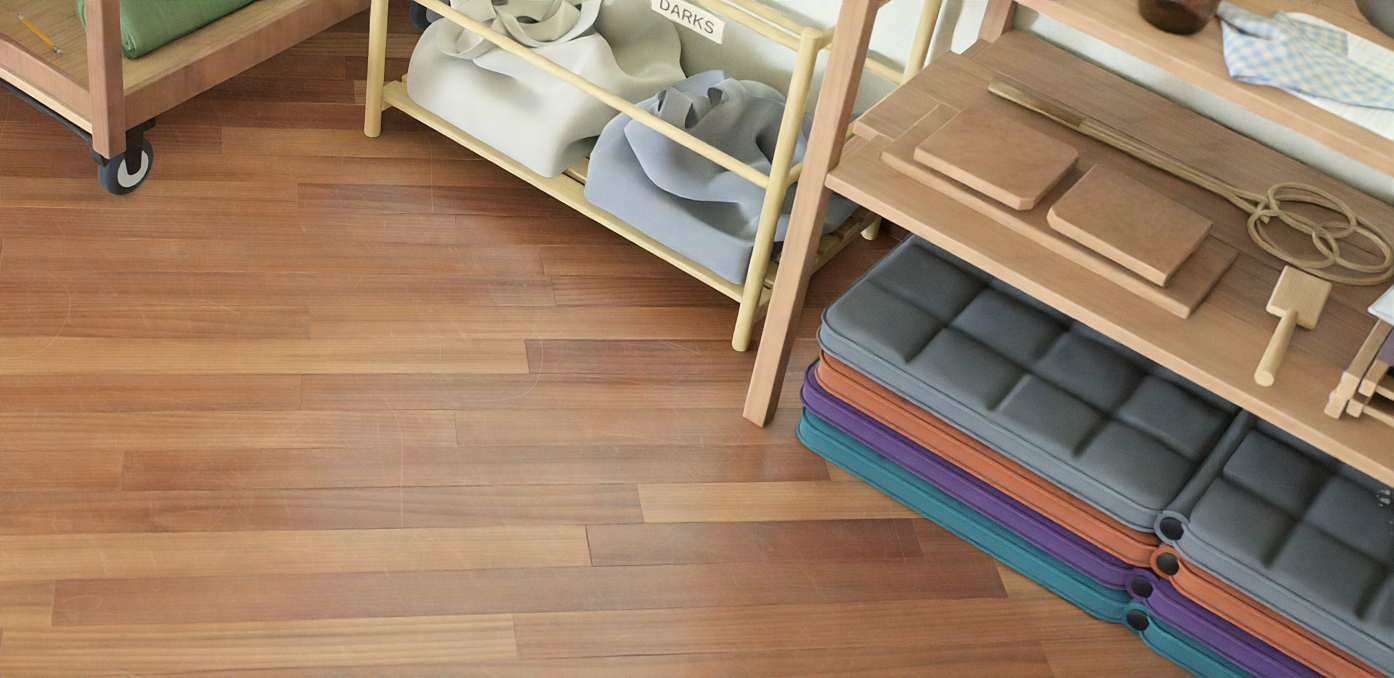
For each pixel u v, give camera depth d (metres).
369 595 2.358
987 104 2.602
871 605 2.476
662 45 3.150
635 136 2.776
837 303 2.592
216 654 2.251
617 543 2.491
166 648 2.246
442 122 3.035
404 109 3.057
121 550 2.351
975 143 2.440
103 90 2.675
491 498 2.519
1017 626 2.488
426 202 2.991
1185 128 2.635
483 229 2.960
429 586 2.384
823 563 2.521
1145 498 2.385
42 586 2.288
